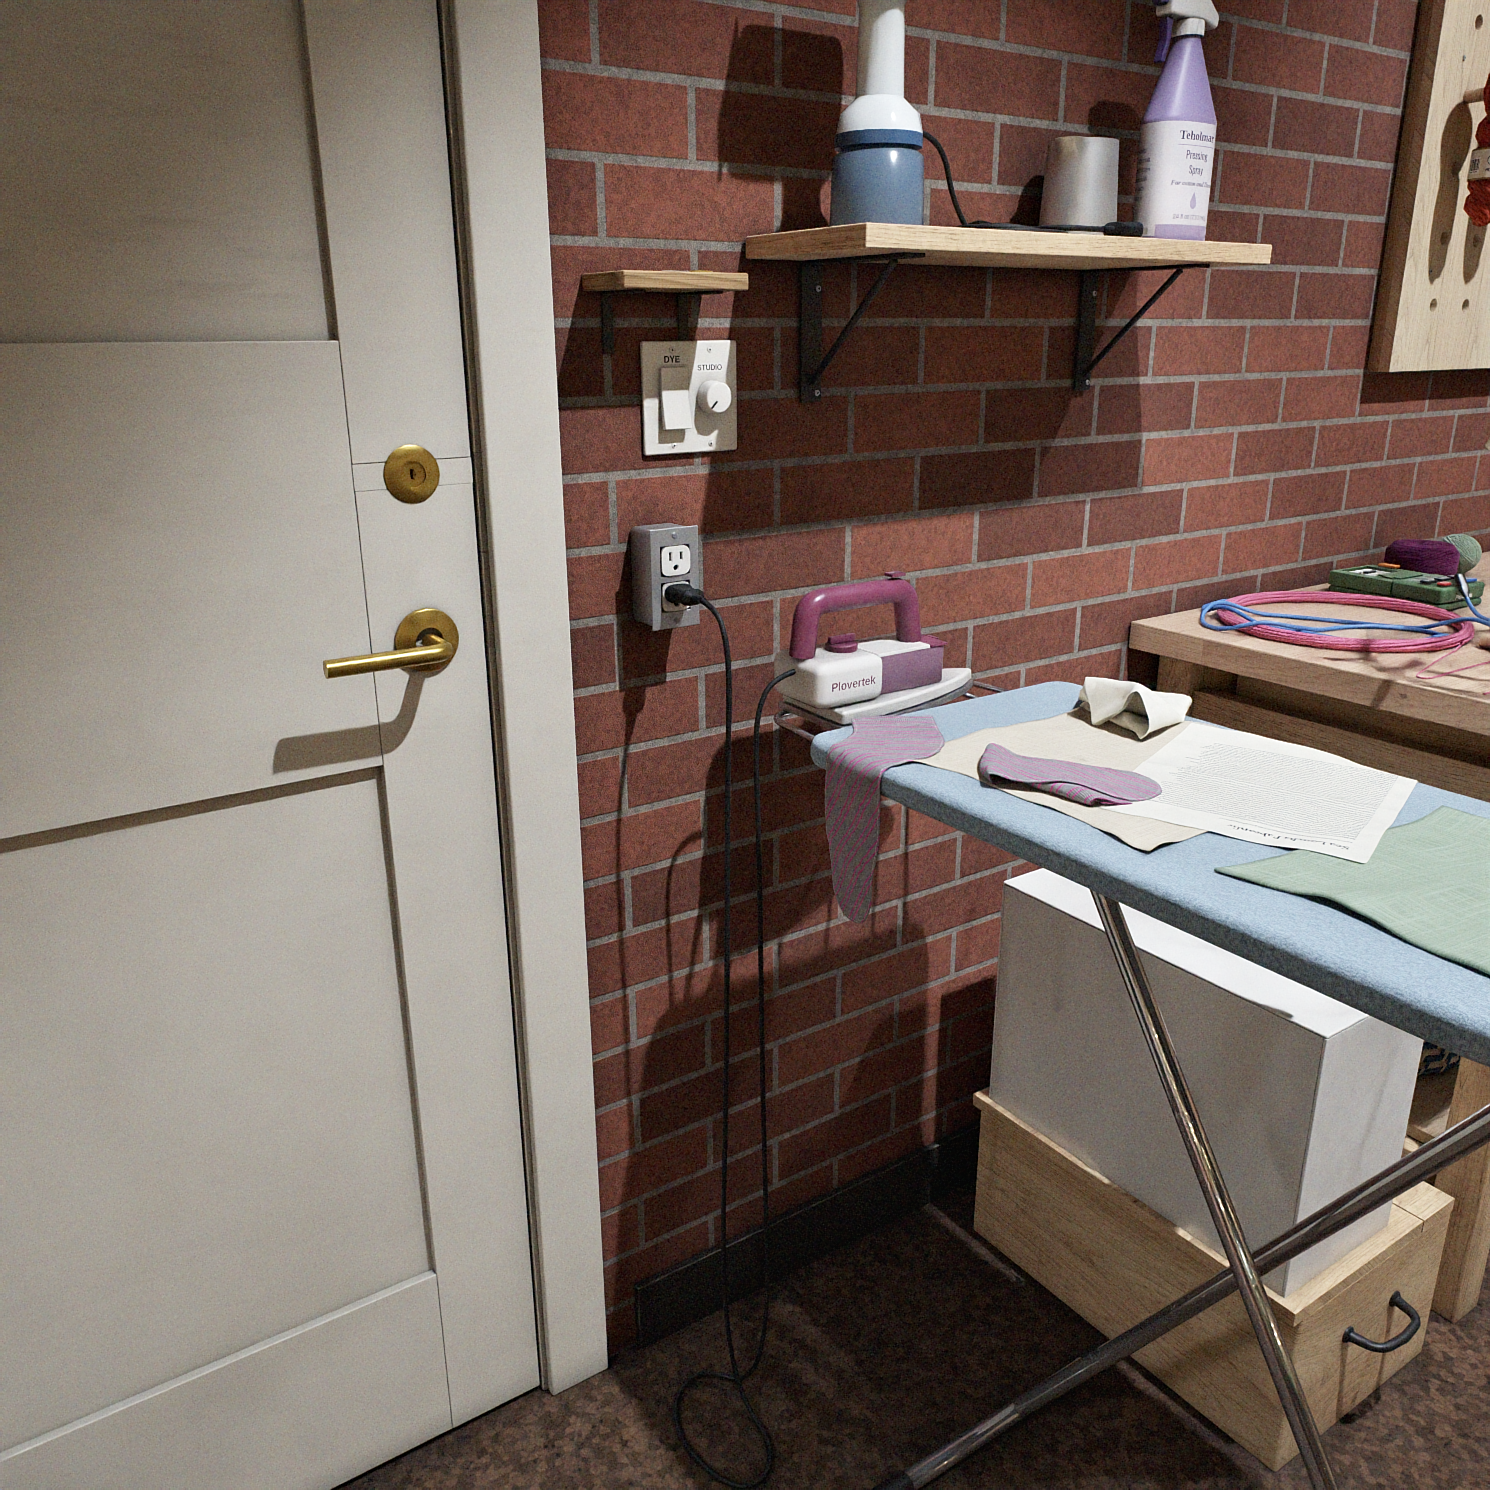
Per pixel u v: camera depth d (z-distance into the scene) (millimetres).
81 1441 1223
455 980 1326
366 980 1279
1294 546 1993
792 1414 1515
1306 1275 1387
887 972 1708
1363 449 2032
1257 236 1744
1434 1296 1662
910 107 1199
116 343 996
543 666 1269
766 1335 1634
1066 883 1617
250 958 1203
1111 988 1500
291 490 1101
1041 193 1500
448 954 1313
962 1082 1867
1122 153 1558
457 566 1206
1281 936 826
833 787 1203
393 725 1212
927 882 1706
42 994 1103
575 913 1371
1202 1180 1106
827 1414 1515
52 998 1109
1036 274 1529
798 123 1289
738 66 1234
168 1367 1267
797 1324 1652
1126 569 1772
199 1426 1292
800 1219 1722
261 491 1087
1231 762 1147
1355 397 1980
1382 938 820
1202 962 1413
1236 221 1711
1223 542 1884
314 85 1027
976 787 1095
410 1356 1423
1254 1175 1373
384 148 1071
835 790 1201
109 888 1112
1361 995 778
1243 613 1770
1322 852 943
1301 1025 1288
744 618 1415
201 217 1016
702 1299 1652
